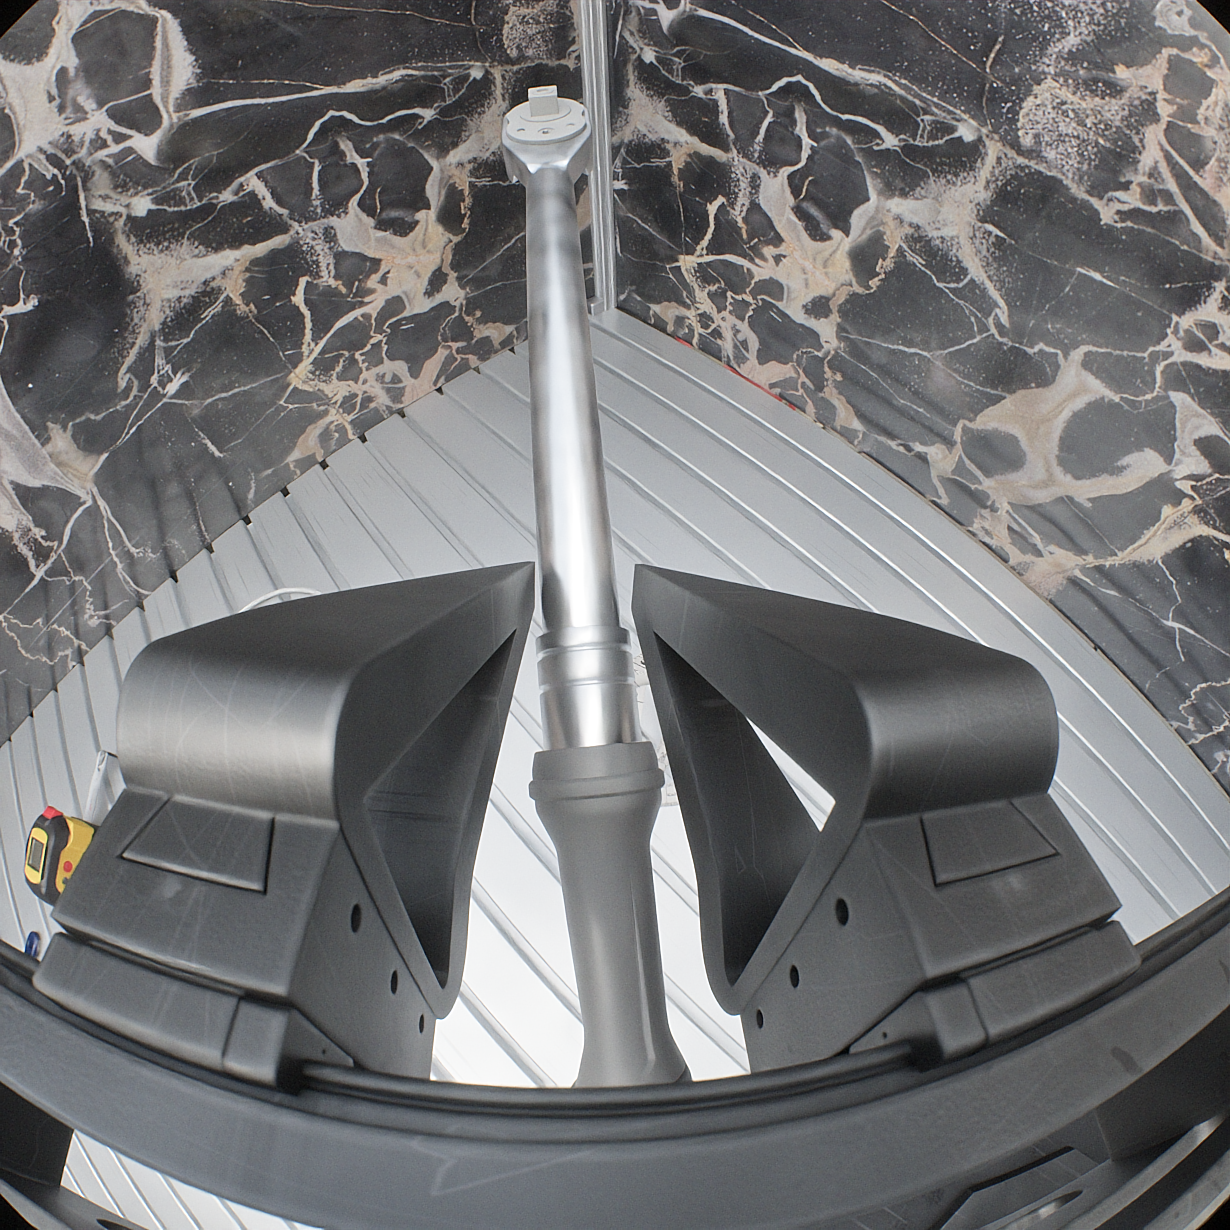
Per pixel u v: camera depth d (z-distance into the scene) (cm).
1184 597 29.2
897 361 40.8
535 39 32.8
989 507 42.1
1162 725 35.1
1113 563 34.0
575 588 10.2
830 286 40.8
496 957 30.6
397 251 42.3
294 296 38.4
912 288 35.0
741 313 50.6
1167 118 11.9
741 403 54.1
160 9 12.9
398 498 49.1
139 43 14.0
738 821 6.8
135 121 18.4
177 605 44.3
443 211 42.2
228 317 35.2
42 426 27.4
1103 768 34.6
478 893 33.7
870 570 43.8
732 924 6.1
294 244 35.0
